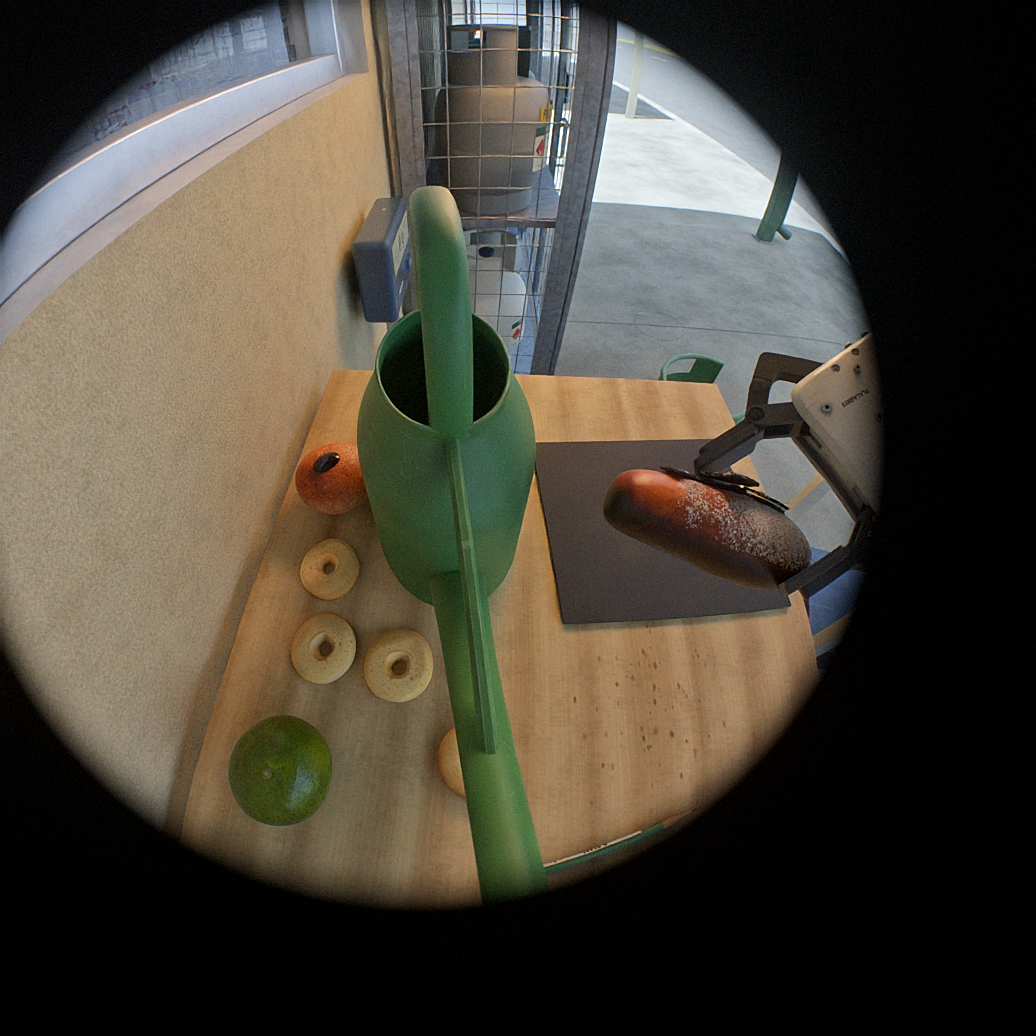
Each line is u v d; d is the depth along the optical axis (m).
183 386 0.317
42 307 0.191
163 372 0.294
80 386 0.222
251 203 0.392
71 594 0.217
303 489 0.409
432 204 0.210
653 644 0.333
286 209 0.468
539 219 1.051
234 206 0.363
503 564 0.335
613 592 0.361
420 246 0.200
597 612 0.352
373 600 0.378
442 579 0.297
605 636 0.342
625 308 1.918
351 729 0.310
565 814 0.261
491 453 0.252
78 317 0.216
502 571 0.348
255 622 0.370
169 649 0.305
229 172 0.348
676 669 0.318
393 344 0.321
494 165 0.962
